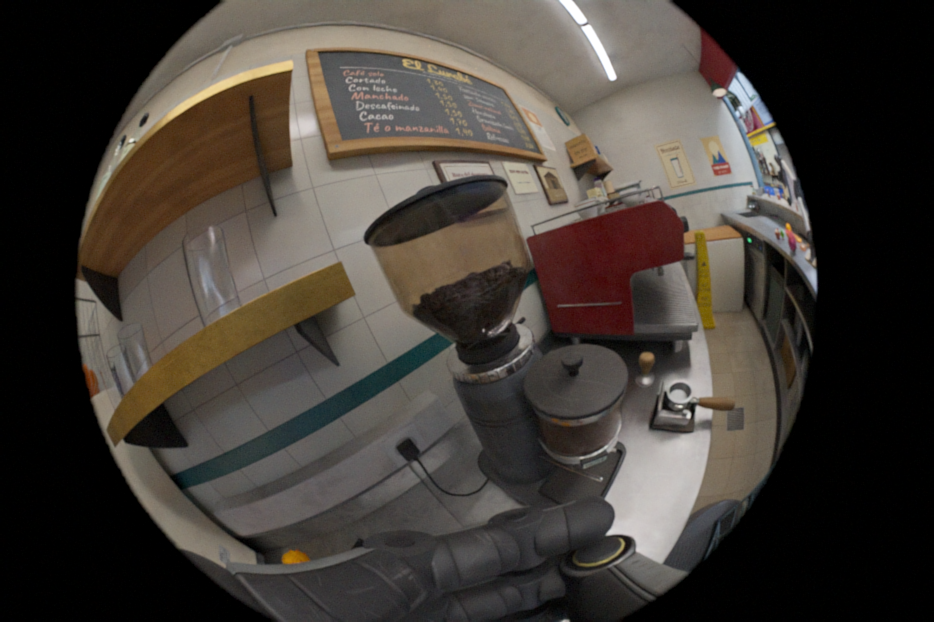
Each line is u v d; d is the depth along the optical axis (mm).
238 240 252
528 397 198
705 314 908
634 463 208
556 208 910
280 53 200
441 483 376
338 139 333
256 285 274
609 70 786
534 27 499
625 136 1499
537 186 821
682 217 279
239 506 114
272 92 120
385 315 411
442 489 333
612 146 1718
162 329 131
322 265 347
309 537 196
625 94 1117
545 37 589
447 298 216
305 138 315
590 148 1052
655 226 316
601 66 794
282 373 287
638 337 449
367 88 372
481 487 330
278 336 292
